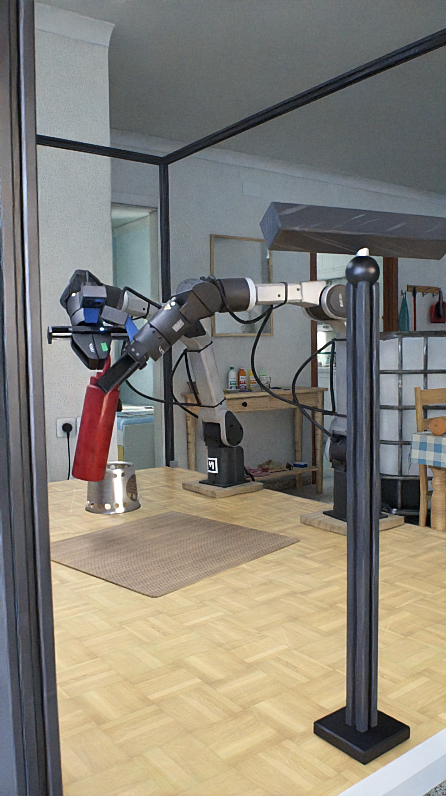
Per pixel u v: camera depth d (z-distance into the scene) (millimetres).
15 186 317
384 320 5766
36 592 332
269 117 1453
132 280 7203
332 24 2746
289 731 563
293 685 642
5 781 339
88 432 1051
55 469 2738
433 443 2516
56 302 2705
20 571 323
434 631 757
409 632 756
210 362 1483
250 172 4731
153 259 4366
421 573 954
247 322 1115
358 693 539
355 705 549
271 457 4974
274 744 544
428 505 3868
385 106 3720
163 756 530
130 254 7210
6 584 319
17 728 325
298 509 1353
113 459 2891
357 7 2603
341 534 1161
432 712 586
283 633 762
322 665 682
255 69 3200
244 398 4421
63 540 1145
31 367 322
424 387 3775
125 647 732
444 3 2567
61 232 2702
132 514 1335
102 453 1062
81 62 2711
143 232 6938
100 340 1149
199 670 676
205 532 1184
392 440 3862
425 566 985
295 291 1136
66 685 648
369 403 522
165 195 1824
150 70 3189
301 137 4272
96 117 2764
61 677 664
